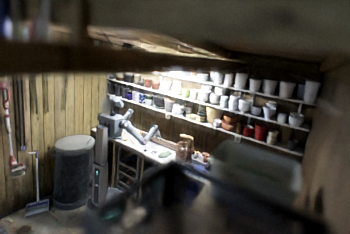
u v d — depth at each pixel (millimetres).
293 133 2455
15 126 2559
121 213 622
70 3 799
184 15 556
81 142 2985
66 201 3011
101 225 492
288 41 438
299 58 2133
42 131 2850
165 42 2497
